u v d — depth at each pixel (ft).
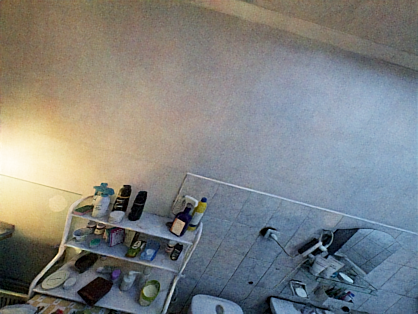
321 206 2.585
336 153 2.339
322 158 2.368
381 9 1.521
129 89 2.207
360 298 3.057
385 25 1.651
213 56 2.056
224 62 2.070
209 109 2.238
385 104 2.133
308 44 1.979
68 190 2.688
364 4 1.518
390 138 2.251
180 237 2.199
